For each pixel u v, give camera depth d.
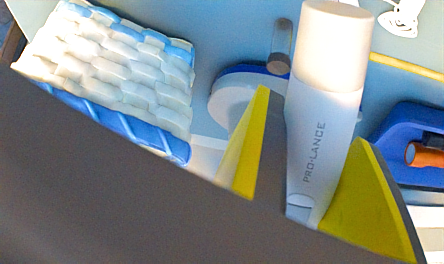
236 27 0.271
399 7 0.192
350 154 0.082
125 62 0.242
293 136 0.066
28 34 0.339
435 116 0.286
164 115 0.242
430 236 0.443
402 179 0.421
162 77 0.256
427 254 0.426
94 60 0.228
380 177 0.063
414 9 0.180
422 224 0.438
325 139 0.063
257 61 0.308
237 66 0.305
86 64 0.222
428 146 0.319
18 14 0.302
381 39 0.238
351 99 0.059
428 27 0.207
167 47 0.272
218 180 0.061
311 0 0.059
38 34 0.220
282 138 0.058
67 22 0.226
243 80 0.293
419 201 0.477
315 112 0.061
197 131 0.495
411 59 0.247
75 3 0.242
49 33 0.219
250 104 0.079
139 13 0.277
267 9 0.244
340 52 0.053
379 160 0.072
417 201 0.477
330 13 0.051
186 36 0.296
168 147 0.232
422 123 0.274
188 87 0.273
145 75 0.247
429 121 0.283
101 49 0.234
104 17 0.250
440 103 0.287
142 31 0.268
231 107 0.323
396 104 0.313
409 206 0.455
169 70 0.260
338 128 0.061
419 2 0.173
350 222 0.064
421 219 0.442
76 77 0.215
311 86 0.059
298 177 0.070
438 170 0.419
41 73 0.202
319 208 0.075
